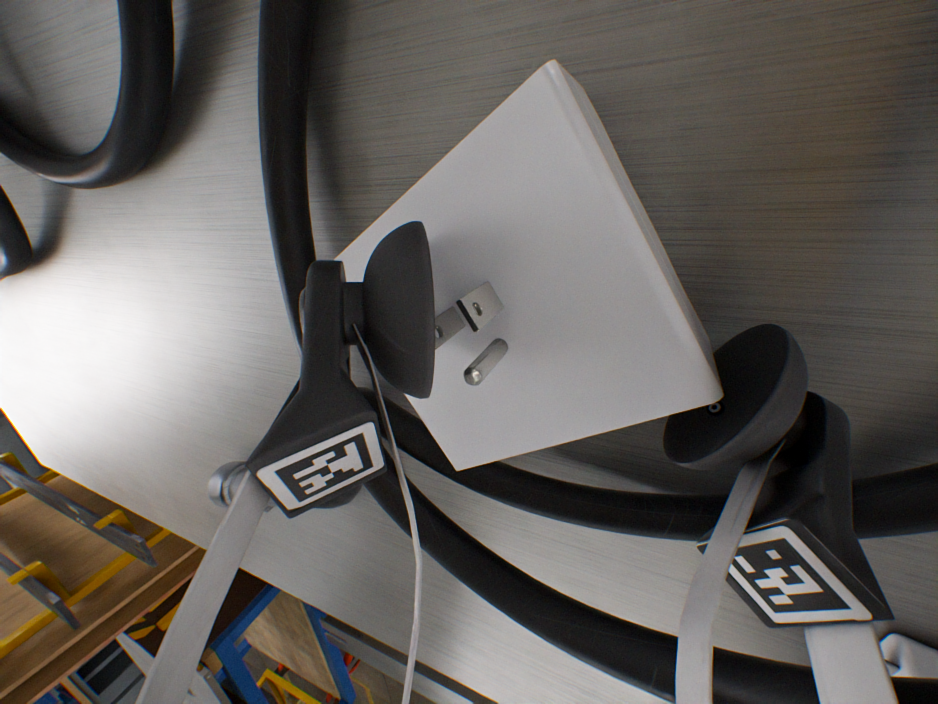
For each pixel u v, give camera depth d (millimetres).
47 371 358
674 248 105
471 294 83
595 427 97
